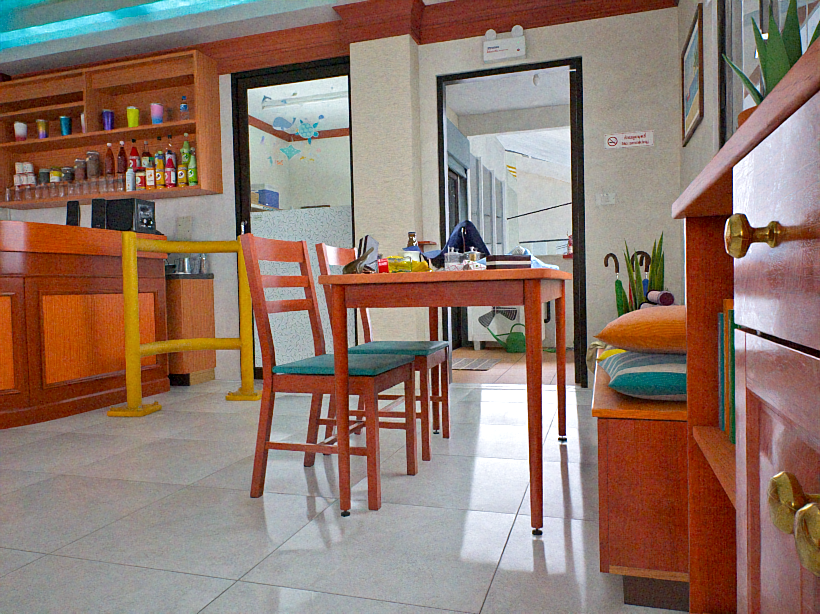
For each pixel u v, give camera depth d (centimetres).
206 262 488.8
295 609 136.3
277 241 228.1
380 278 180.2
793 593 42.6
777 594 46.7
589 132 404.4
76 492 221.2
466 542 169.6
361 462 250.1
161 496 214.5
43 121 521.8
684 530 129.7
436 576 150.2
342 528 181.7
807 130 37.8
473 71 429.4
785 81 42.2
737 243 45.1
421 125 438.9
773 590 47.8
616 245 401.9
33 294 343.9
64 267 362.0
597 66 401.4
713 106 268.6
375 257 202.1
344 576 151.4
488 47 414.9
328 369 198.9
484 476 227.7
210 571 155.9
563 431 276.5
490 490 212.0
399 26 417.8
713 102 268.6
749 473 55.5
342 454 190.1
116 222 419.3
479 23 422.2
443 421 285.8
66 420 349.4
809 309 38.0
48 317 352.0
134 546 172.6
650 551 131.9
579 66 407.7
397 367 217.1
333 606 137.2
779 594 46.1
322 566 157.1
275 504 203.6
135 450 278.5
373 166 428.8
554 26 408.7
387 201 426.6
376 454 195.2
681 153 378.6
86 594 145.6
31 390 341.4
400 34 417.7
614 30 397.5
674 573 130.6
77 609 138.7
